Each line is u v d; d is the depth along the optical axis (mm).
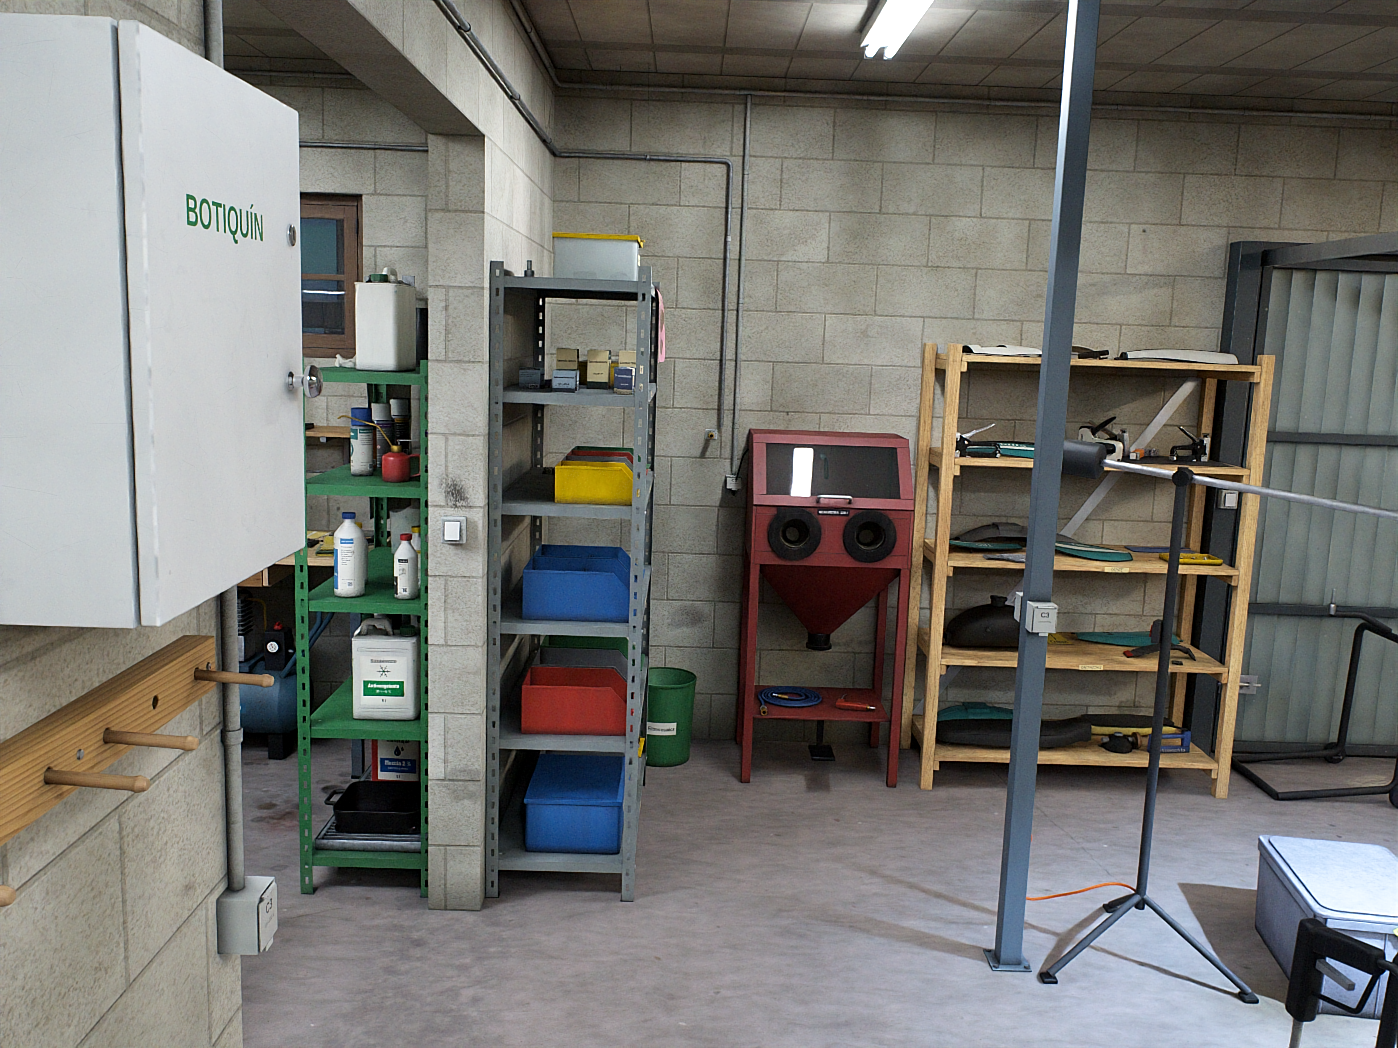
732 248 4681
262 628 4896
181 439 957
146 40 873
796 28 3842
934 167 4642
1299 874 3227
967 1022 2975
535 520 4327
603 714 3509
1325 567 4964
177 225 936
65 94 866
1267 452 4889
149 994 1272
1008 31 3785
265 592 4873
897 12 3313
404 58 2251
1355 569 4970
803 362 4754
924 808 4335
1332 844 3435
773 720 4984
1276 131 4636
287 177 1185
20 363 895
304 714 3429
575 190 4640
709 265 4690
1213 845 4102
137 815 1229
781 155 4628
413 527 3561
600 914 3458
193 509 985
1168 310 4739
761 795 4402
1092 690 4980
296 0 1872
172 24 1249
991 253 4696
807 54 4187
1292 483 4902
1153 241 4696
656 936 3344
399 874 3664
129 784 983
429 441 3236
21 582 921
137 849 1232
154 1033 1288
